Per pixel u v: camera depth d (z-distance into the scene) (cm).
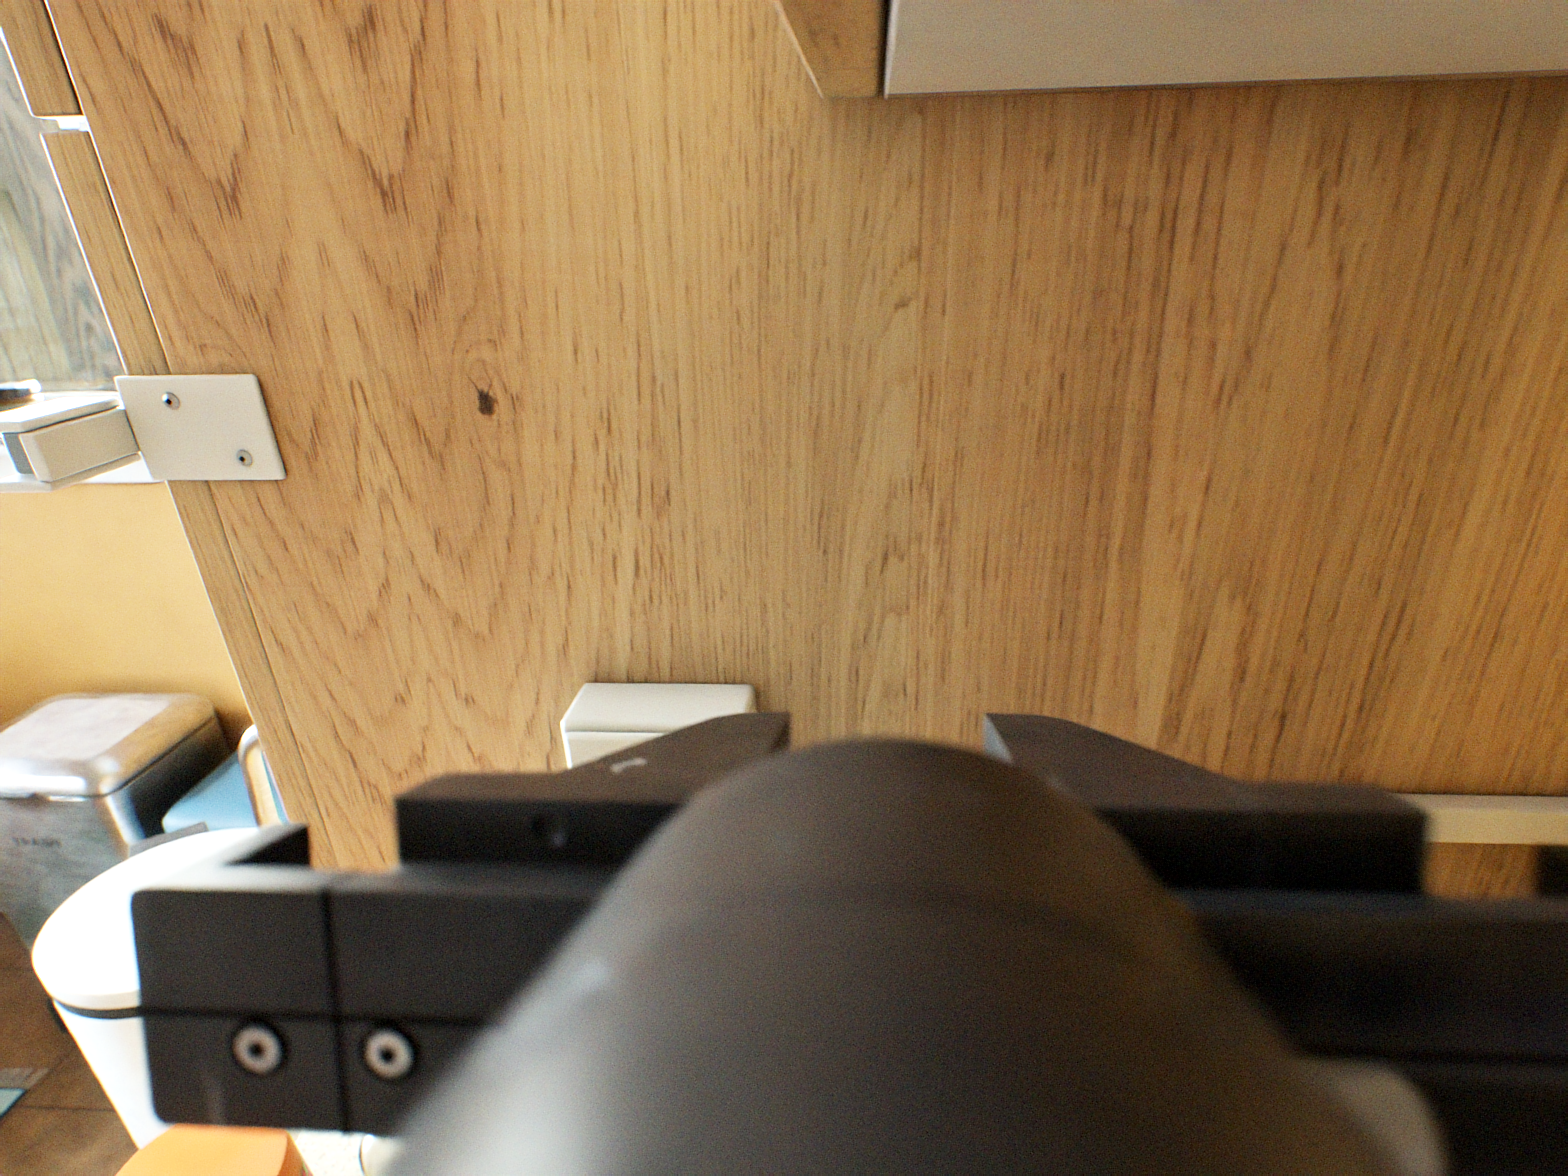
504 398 33.5
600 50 28.3
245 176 30.6
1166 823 8.9
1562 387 30.9
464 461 34.8
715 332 32.0
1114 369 31.6
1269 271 29.9
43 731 153.7
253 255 31.8
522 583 37.0
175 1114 9.1
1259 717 37.6
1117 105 28.0
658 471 34.4
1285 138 28.1
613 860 9.5
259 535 36.8
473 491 35.3
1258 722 37.7
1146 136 28.4
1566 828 37.6
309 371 33.6
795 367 32.3
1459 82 27.2
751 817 6.1
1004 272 30.4
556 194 30.2
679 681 38.7
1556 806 37.6
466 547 36.5
